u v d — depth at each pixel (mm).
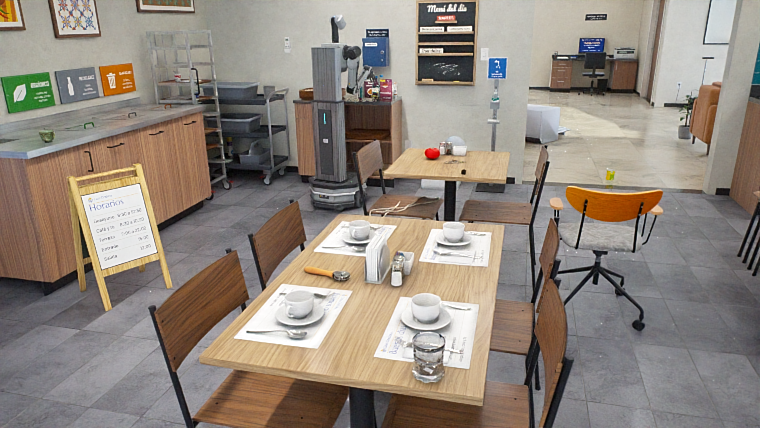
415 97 5678
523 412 1709
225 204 5198
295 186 5738
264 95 5738
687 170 6108
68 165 3490
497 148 5635
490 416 1694
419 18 5410
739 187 4995
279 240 2362
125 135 3973
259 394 1811
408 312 1654
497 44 5319
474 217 3409
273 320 1660
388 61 5590
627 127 8568
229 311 1943
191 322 1742
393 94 5641
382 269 1898
